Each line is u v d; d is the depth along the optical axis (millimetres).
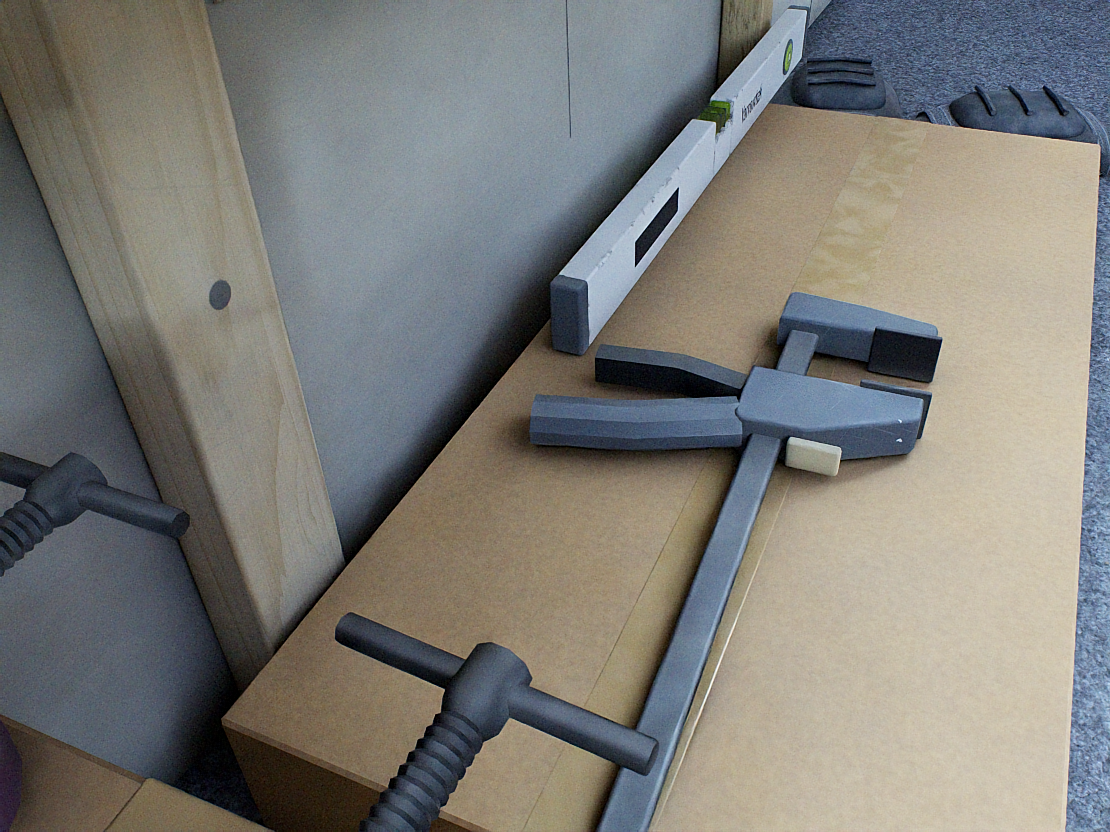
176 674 472
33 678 392
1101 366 740
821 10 1442
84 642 412
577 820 375
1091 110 1125
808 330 593
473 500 517
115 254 340
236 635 478
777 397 531
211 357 384
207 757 503
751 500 486
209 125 354
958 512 498
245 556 435
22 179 334
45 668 396
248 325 399
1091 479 644
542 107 683
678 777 388
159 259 348
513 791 385
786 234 732
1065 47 1292
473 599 463
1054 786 380
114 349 376
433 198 580
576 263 609
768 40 928
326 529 490
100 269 349
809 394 532
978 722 403
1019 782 381
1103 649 538
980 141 852
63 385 371
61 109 308
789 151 849
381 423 589
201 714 498
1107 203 945
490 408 578
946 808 374
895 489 513
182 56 335
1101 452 664
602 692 420
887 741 397
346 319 529
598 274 608
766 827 370
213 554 439
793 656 432
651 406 531
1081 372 587
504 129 640
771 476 523
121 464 407
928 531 488
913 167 816
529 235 714
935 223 738
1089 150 830
